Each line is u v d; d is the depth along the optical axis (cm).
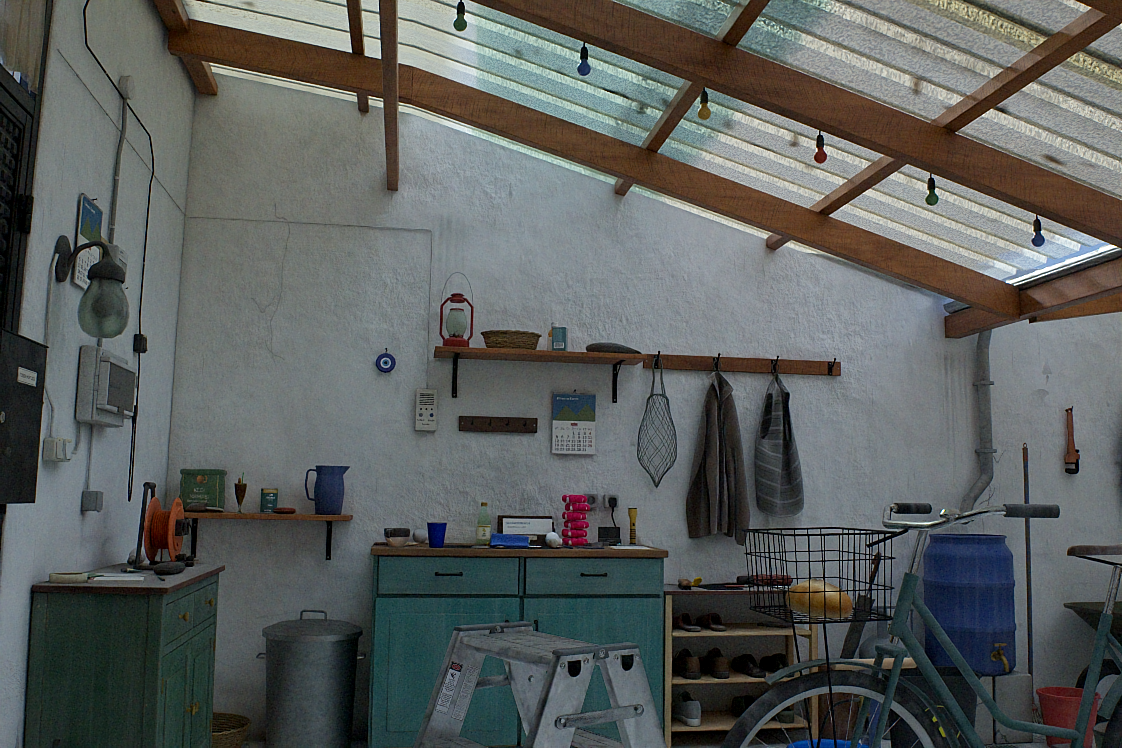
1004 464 483.5
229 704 411.1
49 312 270.3
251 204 439.4
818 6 284.6
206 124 440.7
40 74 261.6
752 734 229.2
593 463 449.9
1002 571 429.4
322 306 438.9
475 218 455.6
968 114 305.5
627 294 462.9
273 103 447.0
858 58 307.5
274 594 419.8
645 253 466.9
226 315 431.6
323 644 381.5
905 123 315.2
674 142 409.2
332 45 400.6
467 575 390.0
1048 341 496.4
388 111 356.4
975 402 485.1
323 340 437.1
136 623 268.5
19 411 229.1
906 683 236.3
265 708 413.2
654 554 402.0
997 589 427.3
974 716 380.0
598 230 464.6
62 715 262.2
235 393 428.0
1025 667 471.7
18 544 255.3
